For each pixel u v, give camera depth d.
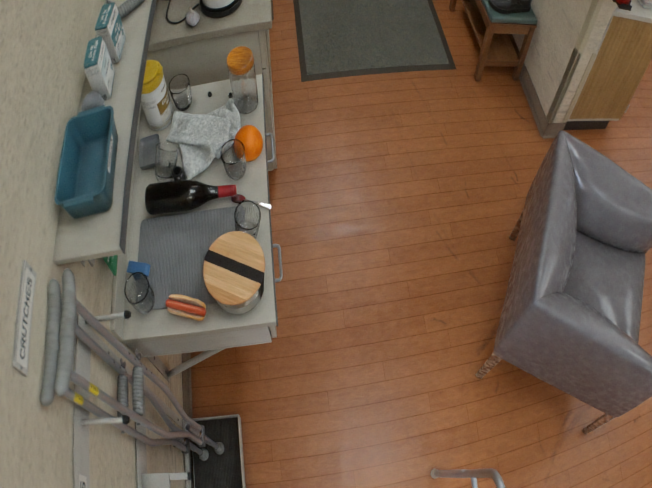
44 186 0.896
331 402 2.049
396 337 2.167
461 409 2.032
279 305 2.223
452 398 2.053
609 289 1.708
